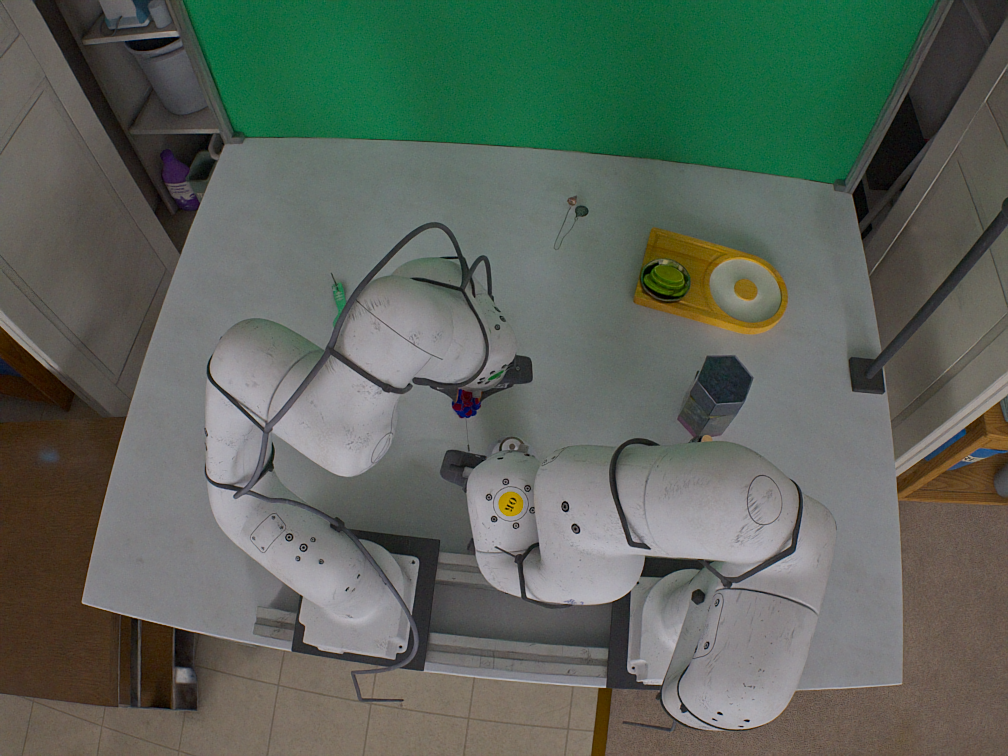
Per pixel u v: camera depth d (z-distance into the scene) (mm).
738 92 1116
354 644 812
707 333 1132
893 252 1418
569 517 516
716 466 430
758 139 1208
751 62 1053
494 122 1255
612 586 520
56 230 1393
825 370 1102
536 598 566
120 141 1902
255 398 550
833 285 1174
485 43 1091
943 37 1507
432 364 574
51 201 1354
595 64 1108
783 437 1052
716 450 441
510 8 1023
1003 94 956
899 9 893
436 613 945
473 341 636
